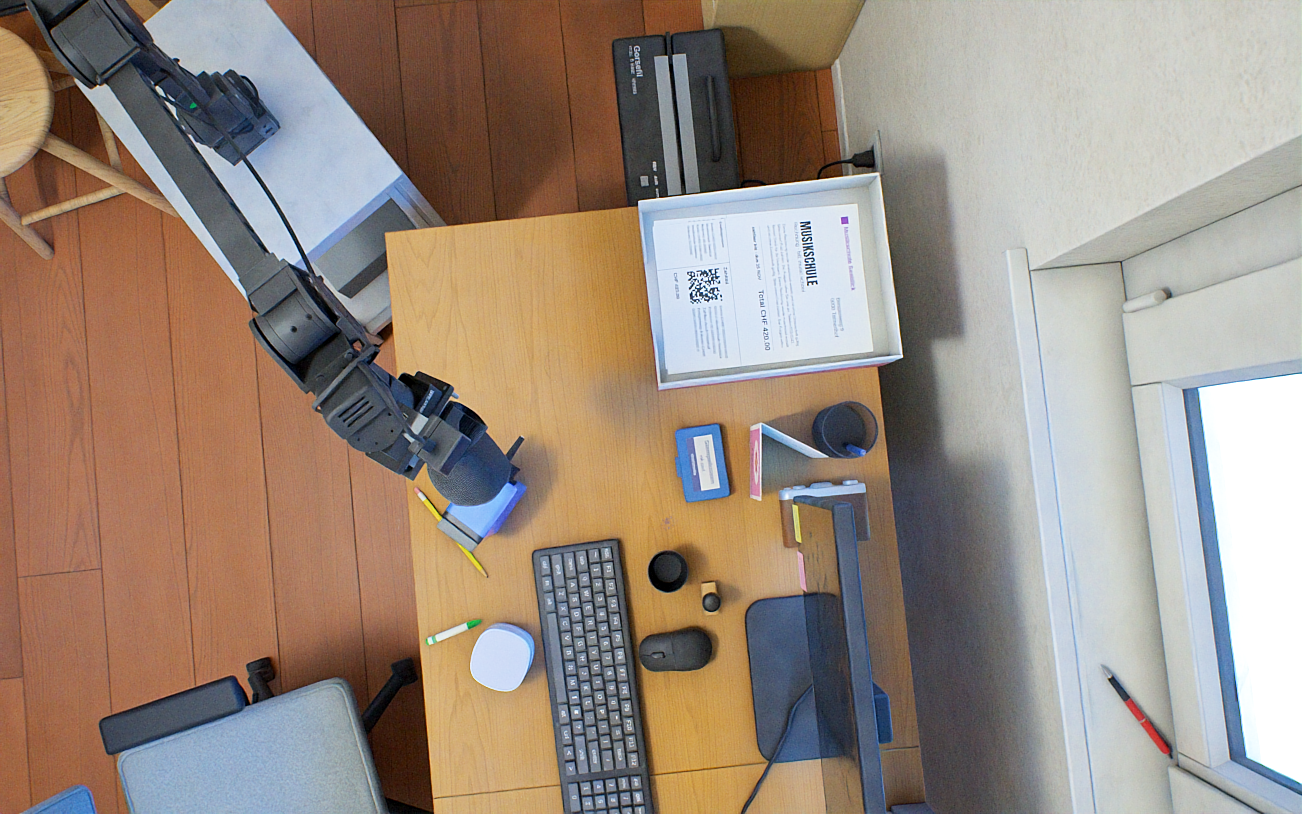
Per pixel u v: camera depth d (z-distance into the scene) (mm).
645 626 1626
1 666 2354
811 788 1612
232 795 1879
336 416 984
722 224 1530
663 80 2002
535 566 1618
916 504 2077
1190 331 1190
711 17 2349
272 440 2383
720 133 1996
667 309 1523
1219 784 1225
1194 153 959
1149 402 1302
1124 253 1318
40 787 2339
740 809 1610
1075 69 1184
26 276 2405
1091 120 1157
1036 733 1524
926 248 1836
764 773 1600
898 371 2116
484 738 1617
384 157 1656
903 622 1626
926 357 1903
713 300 1524
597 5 2441
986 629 1710
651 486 1639
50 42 1087
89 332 2397
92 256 2407
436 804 1611
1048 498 1356
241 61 1665
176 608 2361
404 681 2284
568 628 1605
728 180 1991
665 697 1620
